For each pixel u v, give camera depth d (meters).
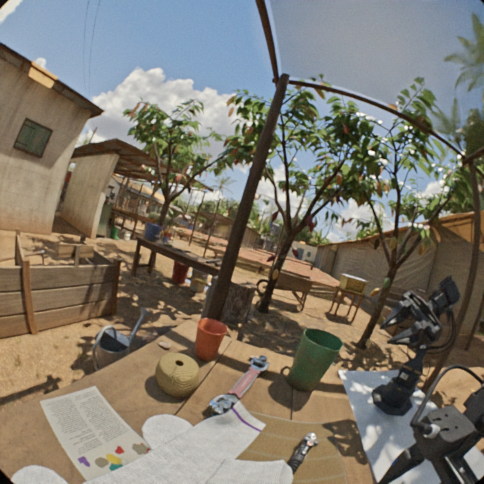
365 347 1.923
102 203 3.589
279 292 4.572
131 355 0.305
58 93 1.251
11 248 0.974
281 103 0.998
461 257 2.452
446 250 2.670
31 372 0.262
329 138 1.679
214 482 0.070
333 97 1.502
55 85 1.090
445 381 0.697
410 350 1.790
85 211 3.623
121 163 6.168
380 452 0.121
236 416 0.213
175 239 9.804
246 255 7.934
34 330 0.507
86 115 2.197
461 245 2.480
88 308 1.079
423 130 0.872
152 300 2.039
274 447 0.160
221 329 0.445
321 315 3.337
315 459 0.122
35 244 1.572
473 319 1.953
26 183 1.431
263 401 0.289
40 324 0.581
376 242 2.245
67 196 4.096
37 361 0.361
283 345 1.872
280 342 1.926
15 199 1.254
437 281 2.708
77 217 3.742
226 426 0.197
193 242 11.276
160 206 19.856
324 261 16.413
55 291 0.755
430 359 1.349
